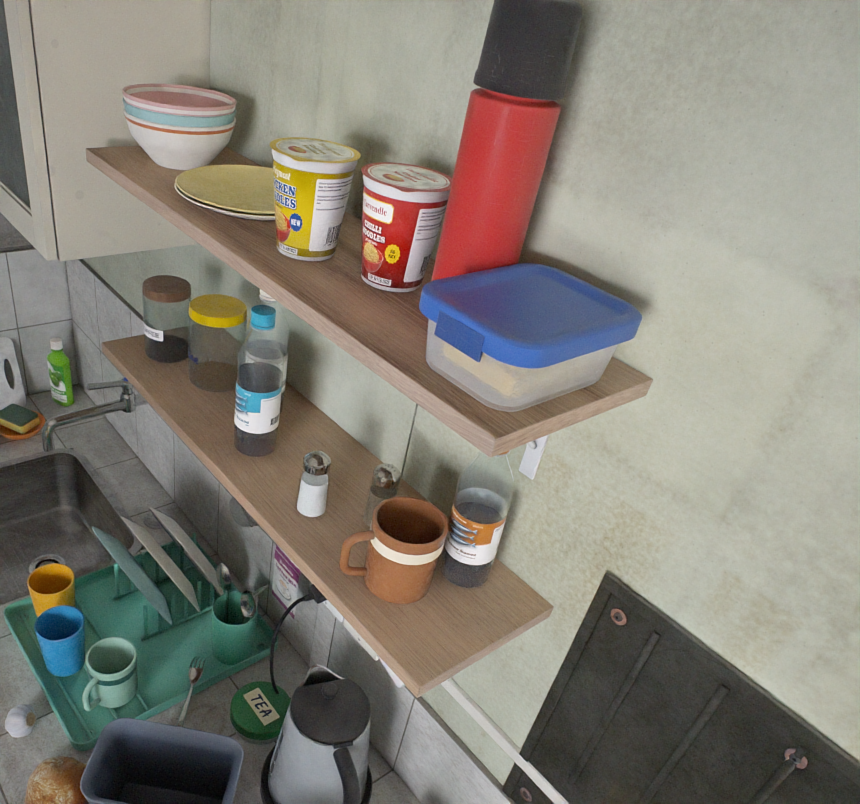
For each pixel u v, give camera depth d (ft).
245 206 2.837
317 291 2.348
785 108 1.688
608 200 2.101
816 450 1.845
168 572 4.189
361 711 3.446
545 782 3.023
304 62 2.989
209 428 3.381
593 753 2.763
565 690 2.787
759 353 1.889
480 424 1.819
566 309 1.955
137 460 5.935
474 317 1.805
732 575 2.125
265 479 3.128
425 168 2.399
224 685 4.322
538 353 1.721
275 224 2.808
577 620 2.662
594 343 1.840
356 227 2.897
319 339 3.470
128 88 3.162
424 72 2.505
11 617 4.492
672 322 2.052
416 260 2.355
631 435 2.261
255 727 3.977
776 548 1.999
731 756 2.280
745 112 1.757
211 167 3.075
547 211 2.273
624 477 2.325
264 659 4.509
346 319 2.208
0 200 3.963
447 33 2.383
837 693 1.978
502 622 2.634
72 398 6.410
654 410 2.174
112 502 5.480
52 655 4.037
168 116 2.980
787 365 1.843
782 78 1.676
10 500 5.833
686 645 2.286
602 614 2.533
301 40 2.965
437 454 3.022
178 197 2.920
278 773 3.609
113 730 3.528
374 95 2.726
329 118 2.964
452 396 1.913
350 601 2.624
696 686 2.309
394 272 2.368
